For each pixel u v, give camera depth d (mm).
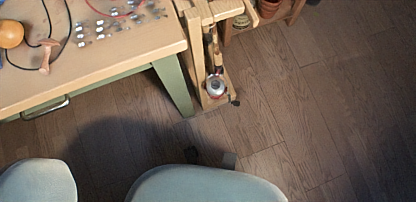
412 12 1299
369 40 1247
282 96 1170
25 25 434
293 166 1094
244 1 468
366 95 1175
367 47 1237
